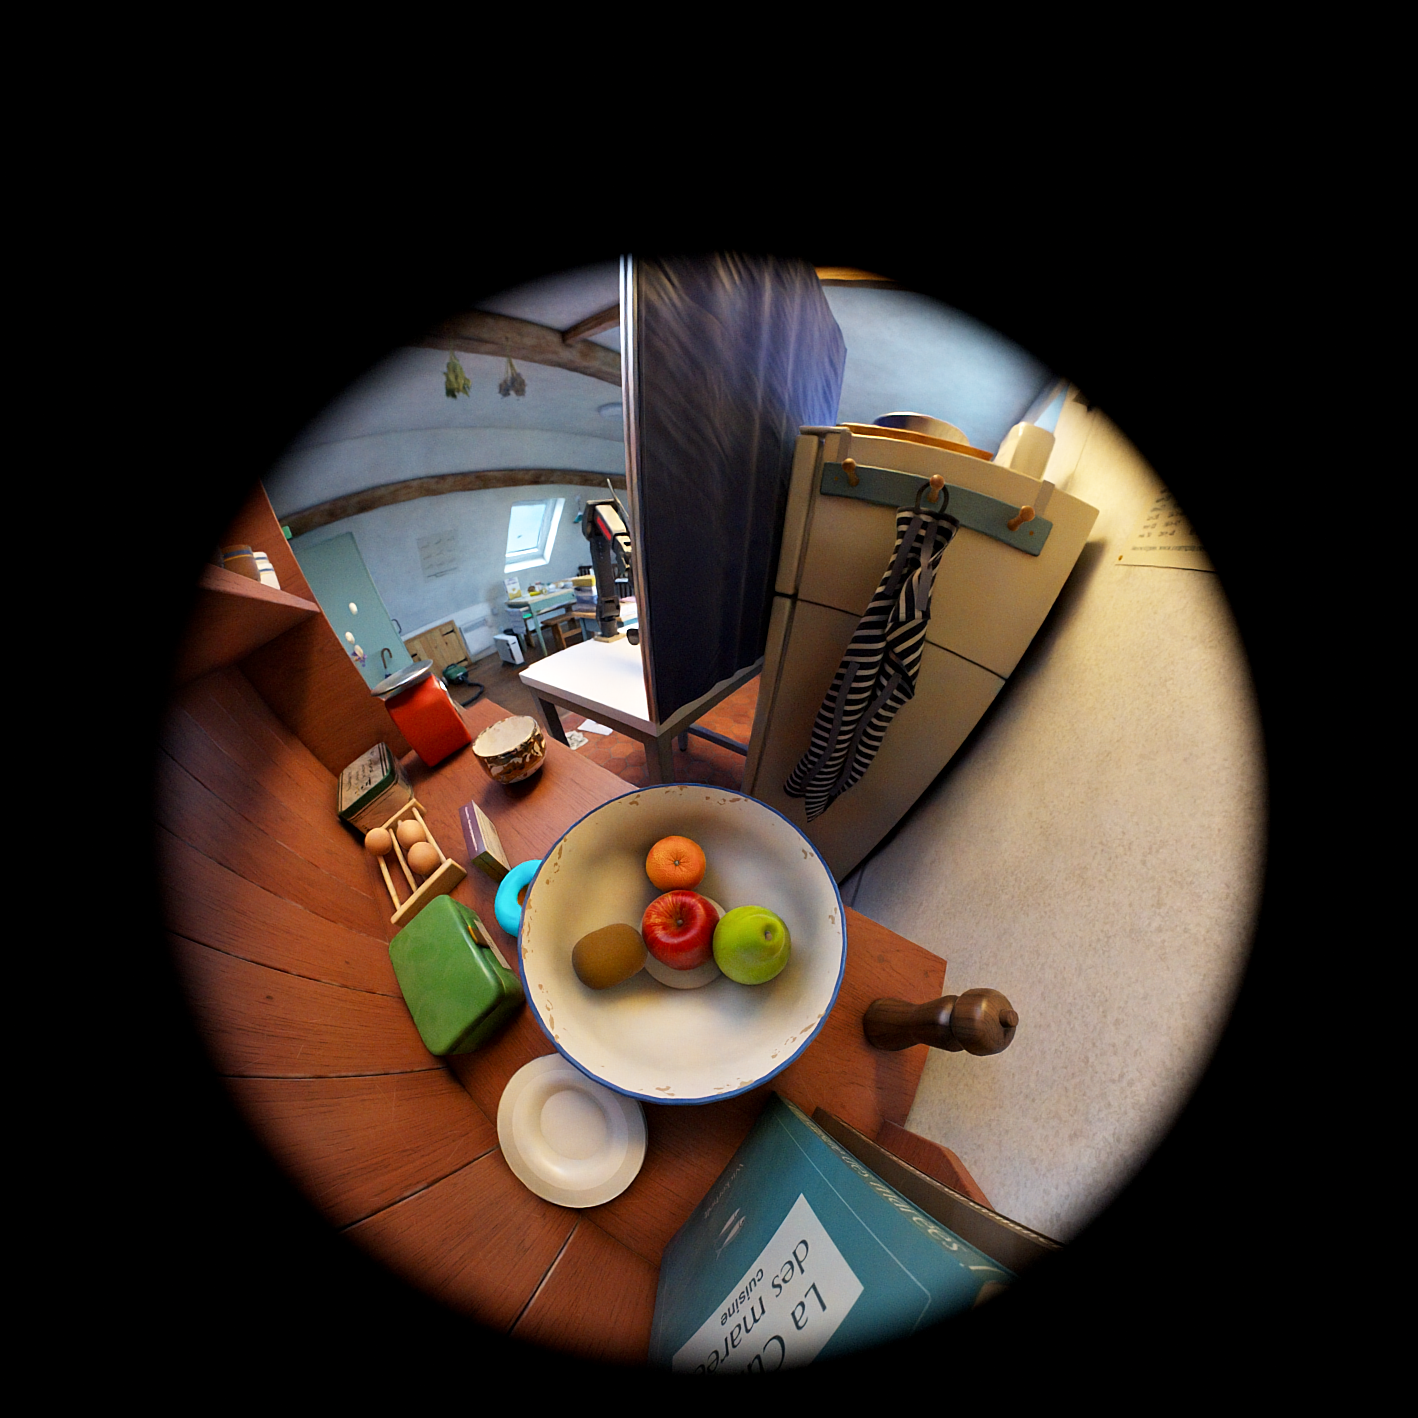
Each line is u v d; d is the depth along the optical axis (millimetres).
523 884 282
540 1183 108
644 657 423
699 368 134
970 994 129
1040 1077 100
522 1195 93
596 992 209
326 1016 89
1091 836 157
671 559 329
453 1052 151
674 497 262
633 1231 100
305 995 82
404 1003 180
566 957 212
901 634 397
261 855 100
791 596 580
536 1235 67
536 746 383
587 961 191
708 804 285
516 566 2697
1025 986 168
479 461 1113
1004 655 354
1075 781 197
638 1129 151
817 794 767
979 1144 103
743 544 425
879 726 559
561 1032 142
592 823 250
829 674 625
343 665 275
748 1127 167
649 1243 93
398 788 347
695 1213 112
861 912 789
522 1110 146
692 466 242
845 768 671
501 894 262
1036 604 261
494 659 3106
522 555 2669
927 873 512
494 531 1928
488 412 712
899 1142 128
